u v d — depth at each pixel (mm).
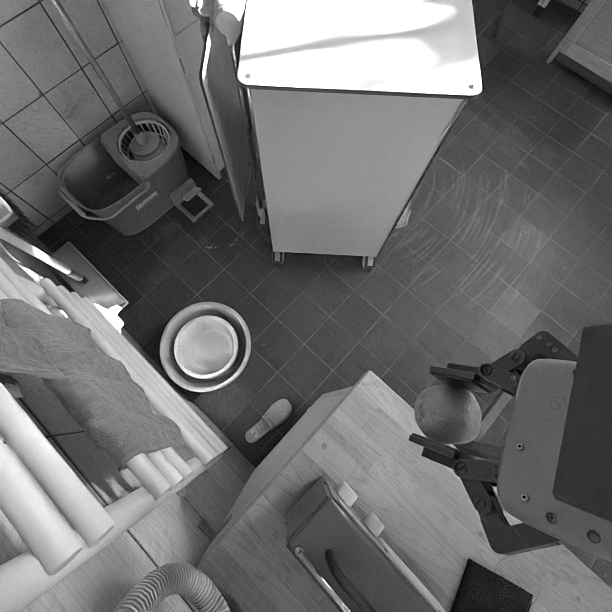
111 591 358
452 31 682
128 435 414
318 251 1380
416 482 512
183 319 1331
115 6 1074
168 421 534
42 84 1137
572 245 1518
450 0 705
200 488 740
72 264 1209
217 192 1579
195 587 350
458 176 1611
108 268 1476
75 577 339
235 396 1335
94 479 483
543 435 206
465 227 1539
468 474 235
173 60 1061
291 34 677
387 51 667
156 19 956
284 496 506
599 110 1721
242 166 1165
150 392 649
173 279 1464
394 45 671
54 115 1228
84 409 414
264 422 1297
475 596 468
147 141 1361
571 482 117
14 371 327
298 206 1070
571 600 473
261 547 488
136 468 405
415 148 805
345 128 758
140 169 1312
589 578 481
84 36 1134
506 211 1562
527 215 1557
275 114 731
